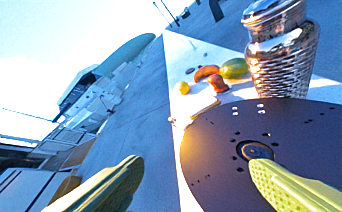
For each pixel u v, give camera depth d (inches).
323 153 5.07
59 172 109.60
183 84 18.89
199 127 10.48
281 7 3.93
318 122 5.82
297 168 5.25
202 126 10.34
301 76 6.19
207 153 8.38
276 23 4.46
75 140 135.44
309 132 5.78
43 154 170.82
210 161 7.87
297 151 5.60
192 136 10.30
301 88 6.97
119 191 2.32
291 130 6.27
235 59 12.83
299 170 5.17
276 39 4.91
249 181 5.97
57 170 112.46
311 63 5.73
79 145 125.09
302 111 6.53
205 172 7.60
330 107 5.91
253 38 5.44
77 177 63.95
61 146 132.64
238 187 6.08
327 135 5.34
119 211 2.17
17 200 84.66
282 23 4.42
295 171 5.22
